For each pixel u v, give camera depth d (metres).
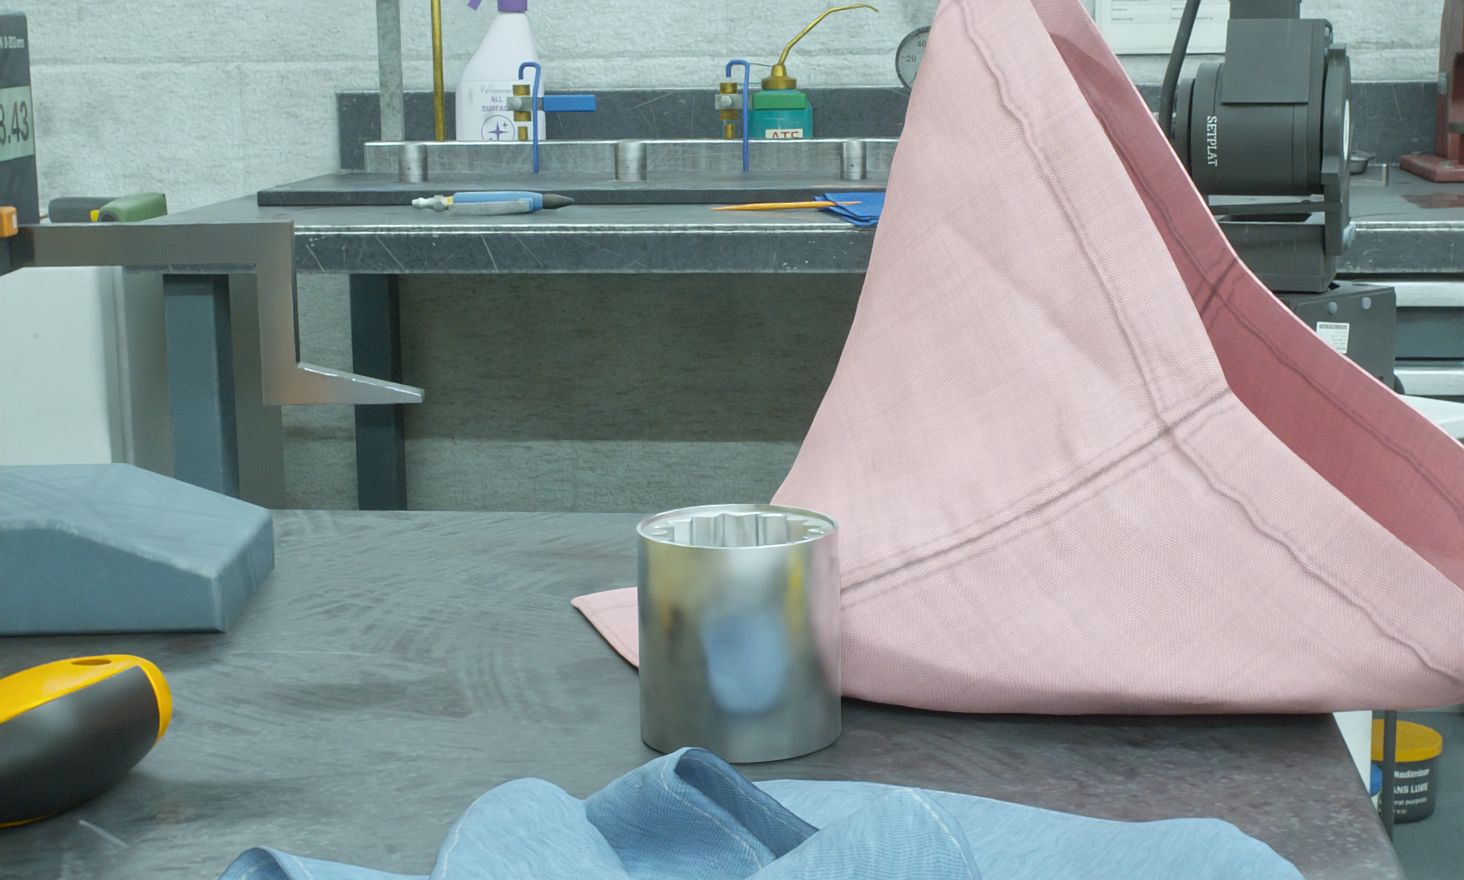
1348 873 0.457
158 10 2.860
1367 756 1.240
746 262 2.100
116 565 0.642
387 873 0.421
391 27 2.595
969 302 0.596
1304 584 0.538
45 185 2.914
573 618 0.659
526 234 2.118
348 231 2.136
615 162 2.427
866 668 0.561
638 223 2.115
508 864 0.425
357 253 2.138
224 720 0.567
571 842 0.434
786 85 2.659
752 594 0.522
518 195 2.232
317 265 2.145
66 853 0.478
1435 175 2.454
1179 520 0.550
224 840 0.484
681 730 0.531
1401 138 2.713
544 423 2.894
